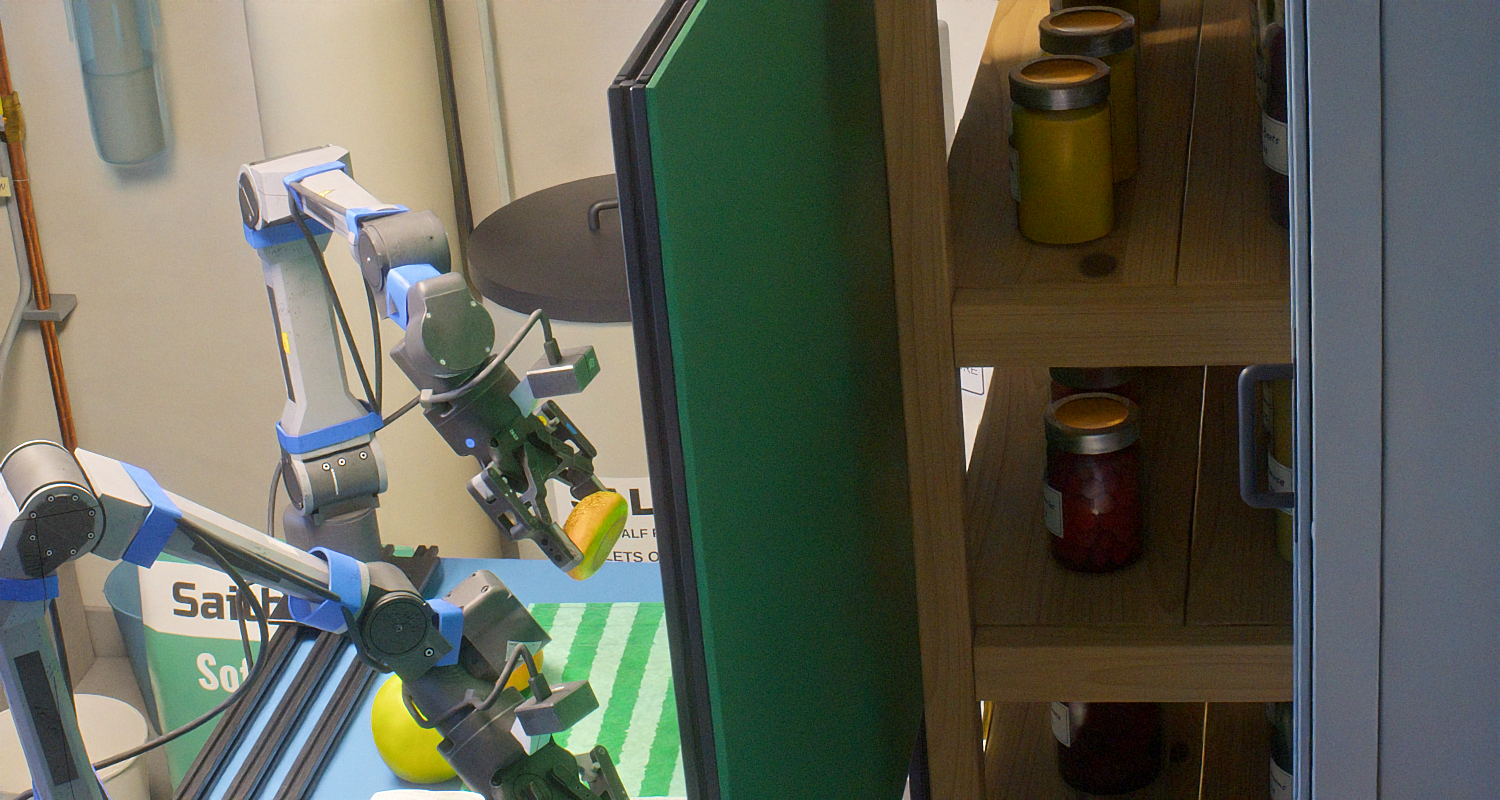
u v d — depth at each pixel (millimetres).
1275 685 2050
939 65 1961
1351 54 1216
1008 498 2294
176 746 3422
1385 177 1238
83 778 1932
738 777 1615
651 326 1508
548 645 2510
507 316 3466
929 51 1929
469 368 2126
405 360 2180
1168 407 2429
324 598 1988
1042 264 2046
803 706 1825
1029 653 2072
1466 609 1299
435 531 3738
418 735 2259
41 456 1901
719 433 1591
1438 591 1298
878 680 2137
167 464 4072
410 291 2149
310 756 2324
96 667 4160
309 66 3524
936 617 2069
